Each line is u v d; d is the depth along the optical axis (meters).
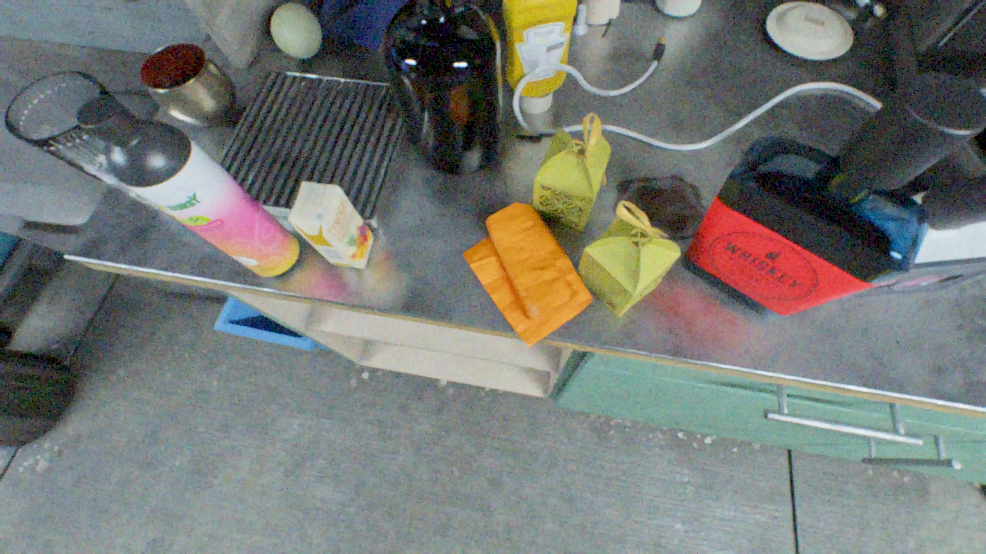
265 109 0.503
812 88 0.526
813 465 1.169
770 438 0.973
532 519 1.134
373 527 1.135
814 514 1.123
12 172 0.842
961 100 0.217
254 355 1.326
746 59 0.547
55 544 1.136
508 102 0.528
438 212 0.468
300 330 0.875
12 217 0.820
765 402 0.615
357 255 0.415
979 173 0.432
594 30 0.574
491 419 1.235
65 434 1.246
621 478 1.167
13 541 1.141
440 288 0.432
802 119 0.507
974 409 0.378
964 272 0.374
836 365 0.393
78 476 1.200
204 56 0.499
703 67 0.543
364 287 0.435
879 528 1.108
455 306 0.424
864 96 0.512
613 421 1.226
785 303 0.374
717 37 0.564
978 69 0.487
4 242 1.356
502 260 0.429
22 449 1.232
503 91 0.535
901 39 0.522
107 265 0.458
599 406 0.986
